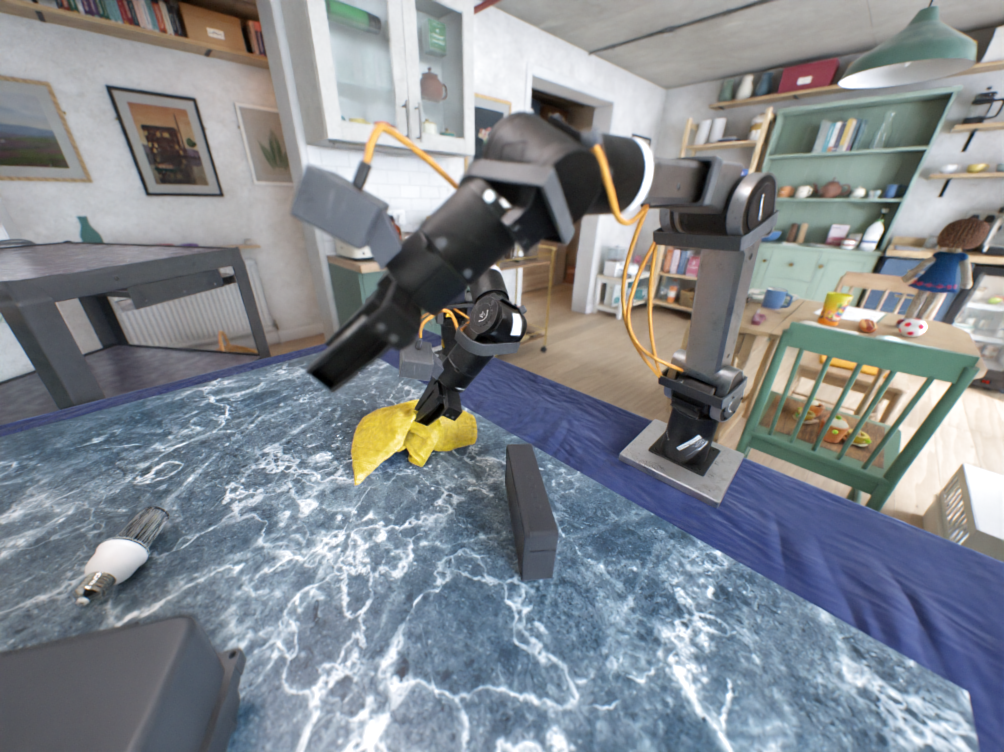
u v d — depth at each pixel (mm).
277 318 3182
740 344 1520
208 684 265
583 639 362
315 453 619
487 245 248
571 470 588
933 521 1413
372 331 262
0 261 884
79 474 565
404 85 1744
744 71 3247
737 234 359
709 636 366
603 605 393
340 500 524
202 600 392
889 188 2807
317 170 210
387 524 486
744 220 348
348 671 335
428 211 2371
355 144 1727
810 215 3262
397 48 1670
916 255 2565
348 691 321
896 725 305
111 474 566
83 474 565
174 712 228
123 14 2006
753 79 3300
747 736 298
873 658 350
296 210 216
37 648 242
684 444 567
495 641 359
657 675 335
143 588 403
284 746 289
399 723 302
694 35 2562
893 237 2964
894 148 2695
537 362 2926
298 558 439
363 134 1692
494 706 313
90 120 2134
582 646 356
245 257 2875
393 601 393
